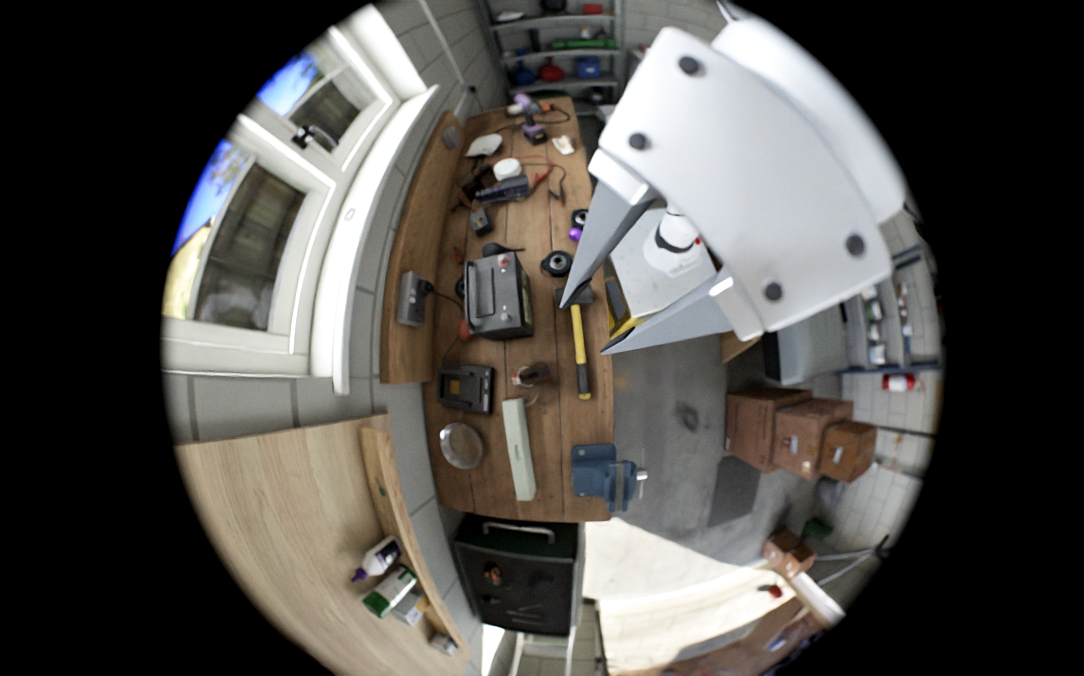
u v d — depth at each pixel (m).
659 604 1.215
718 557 1.207
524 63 1.135
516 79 1.208
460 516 0.771
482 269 0.526
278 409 0.203
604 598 1.307
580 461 0.589
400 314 0.519
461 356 0.679
